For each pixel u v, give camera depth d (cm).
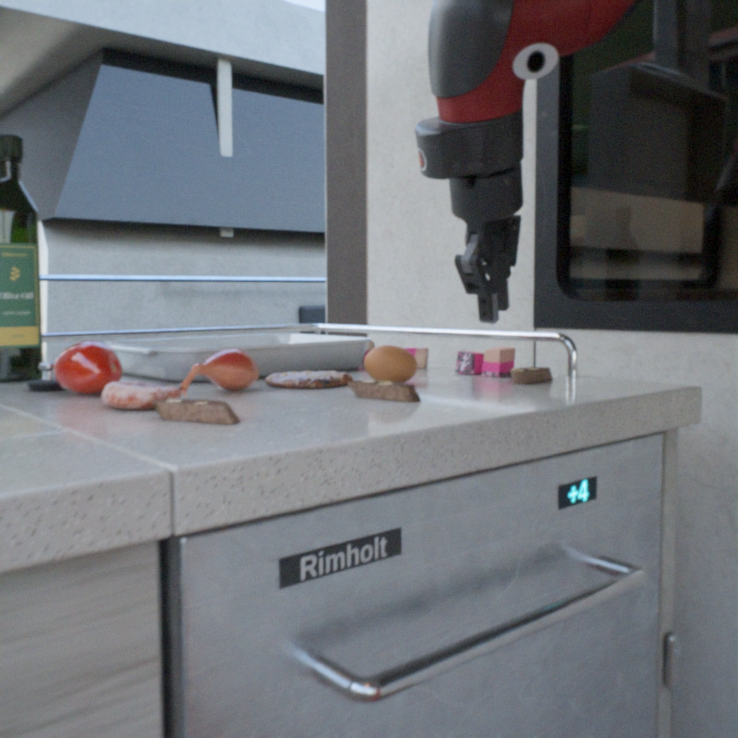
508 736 66.1
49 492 39.1
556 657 69.8
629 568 70.4
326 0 142.0
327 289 145.9
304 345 93.6
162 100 351.7
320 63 394.0
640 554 77.7
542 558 67.7
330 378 81.0
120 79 340.1
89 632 42.7
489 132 74.5
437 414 62.1
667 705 82.6
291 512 51.0
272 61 374.8
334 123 141.9
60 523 39.5
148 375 91.0
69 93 360.5
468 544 61.6
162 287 354.0
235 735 48.9
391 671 51.0
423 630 59.0
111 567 43.3
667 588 81.3
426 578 58.9
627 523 75.9
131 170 339.3
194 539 46.4
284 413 63.3
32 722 41.0
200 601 46.9
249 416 61.9
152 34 336.7
